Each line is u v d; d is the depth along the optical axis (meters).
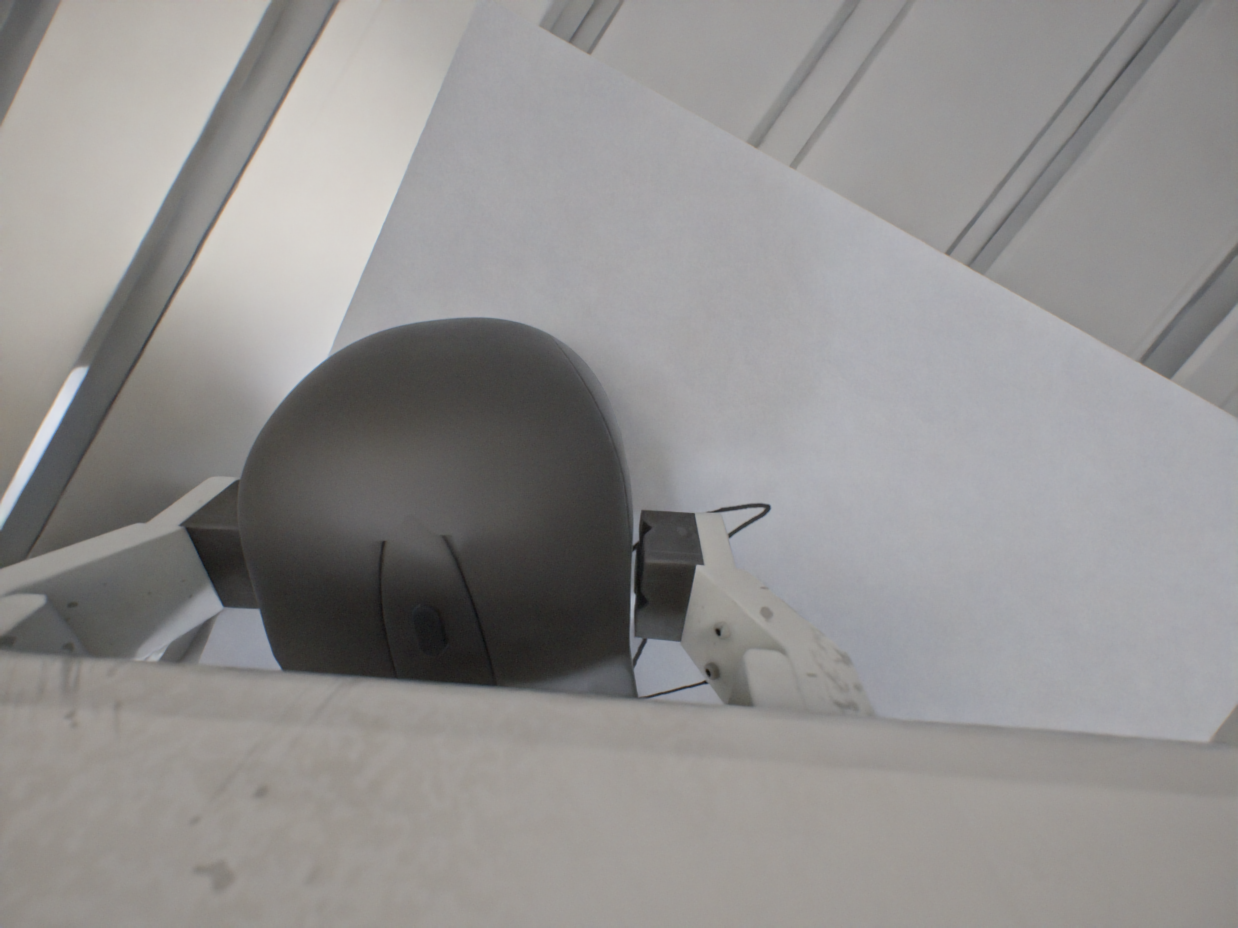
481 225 0.102
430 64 0.098
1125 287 0.101
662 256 0.102
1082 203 0.099
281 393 0.108
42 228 0.104
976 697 0.113
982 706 0.114
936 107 0.097
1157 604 0.109
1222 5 0.093
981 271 0.104
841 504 0.108
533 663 0.077
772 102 0.097
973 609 0.111
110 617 0.075
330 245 0.103
